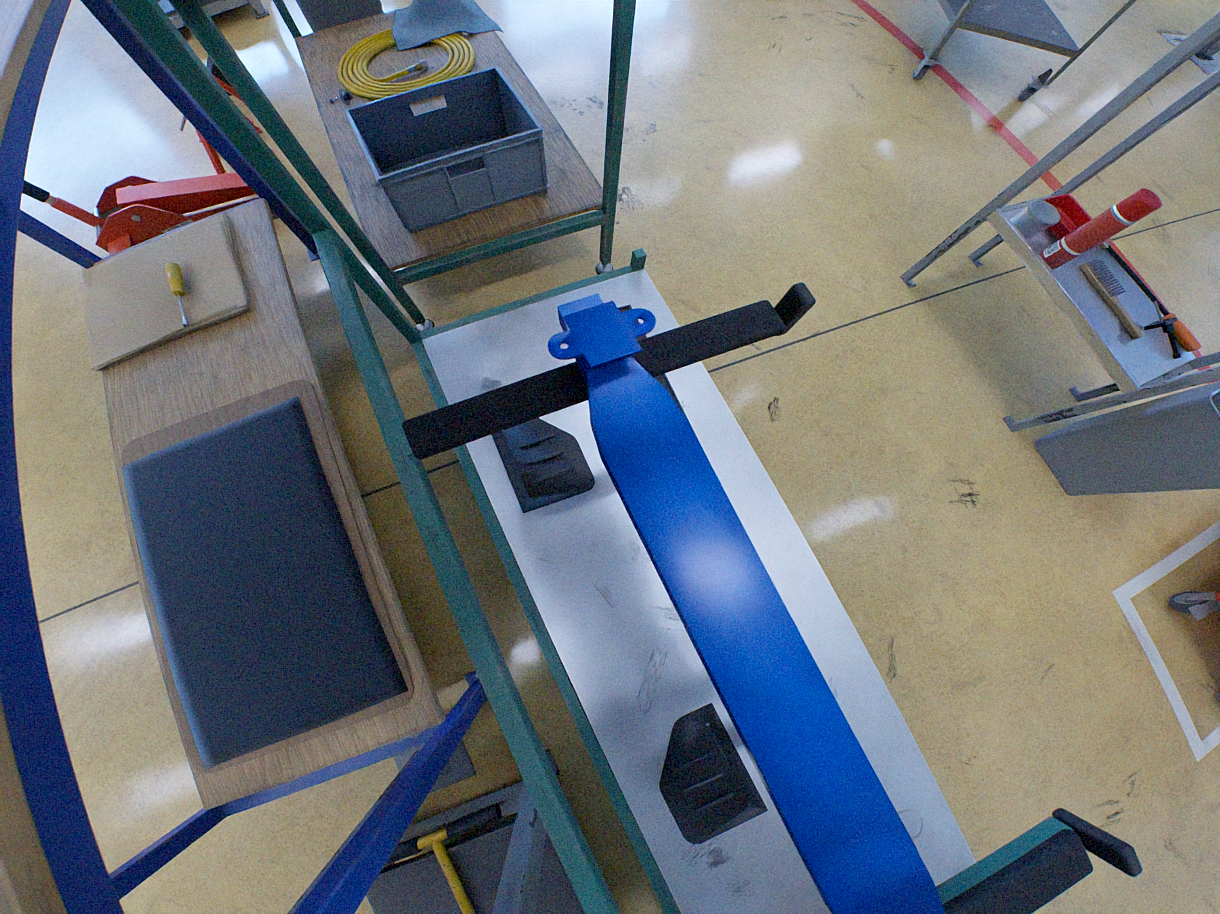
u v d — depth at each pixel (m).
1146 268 1.312
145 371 0.867
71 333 1.144
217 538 0.781
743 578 0.414
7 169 0.308
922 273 1.258
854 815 0.363
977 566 1.054
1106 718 0.972
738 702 0.389
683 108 1.394
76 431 1.075
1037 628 1.021
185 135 1.335
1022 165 1.398
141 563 0.769
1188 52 0.489
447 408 0.465
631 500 0.422
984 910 0.362
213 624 0.745
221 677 0.725
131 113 1.369
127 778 0.886
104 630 0.960
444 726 0.708
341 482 0.816
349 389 1.120
